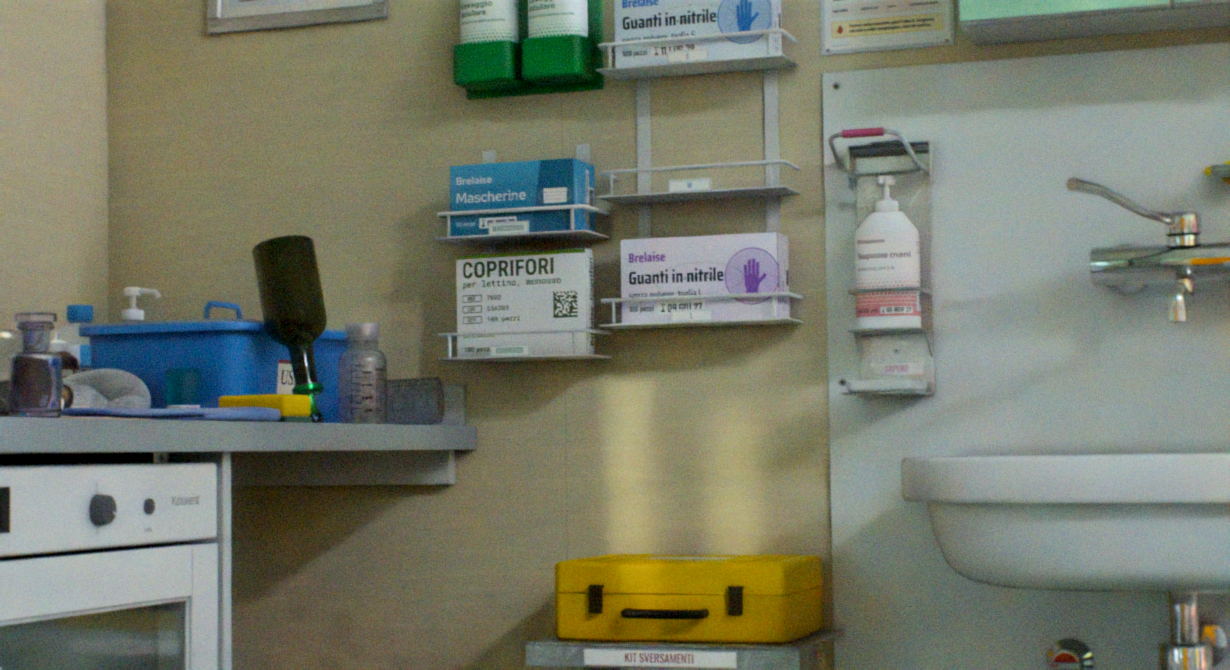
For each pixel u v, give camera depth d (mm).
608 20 2908
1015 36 2665
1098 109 2665
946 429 2710
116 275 3162
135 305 3027
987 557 2272
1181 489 2153
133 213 3157
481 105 2968
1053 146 2682
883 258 2668
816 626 2702
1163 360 2620
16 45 2964
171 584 2202
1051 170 2681
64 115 3071
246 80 3102
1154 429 2619
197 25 3136
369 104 3029
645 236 2869
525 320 2855
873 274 2672
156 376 2624
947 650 2694
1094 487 2184
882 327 2664
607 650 2595
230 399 2484
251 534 3058
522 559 2909
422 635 2955
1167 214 2529
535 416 2914
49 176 3030
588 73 2864
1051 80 2687
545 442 2907
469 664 2928
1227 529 2158
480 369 2946
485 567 2928
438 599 2950
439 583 2951
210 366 2597
